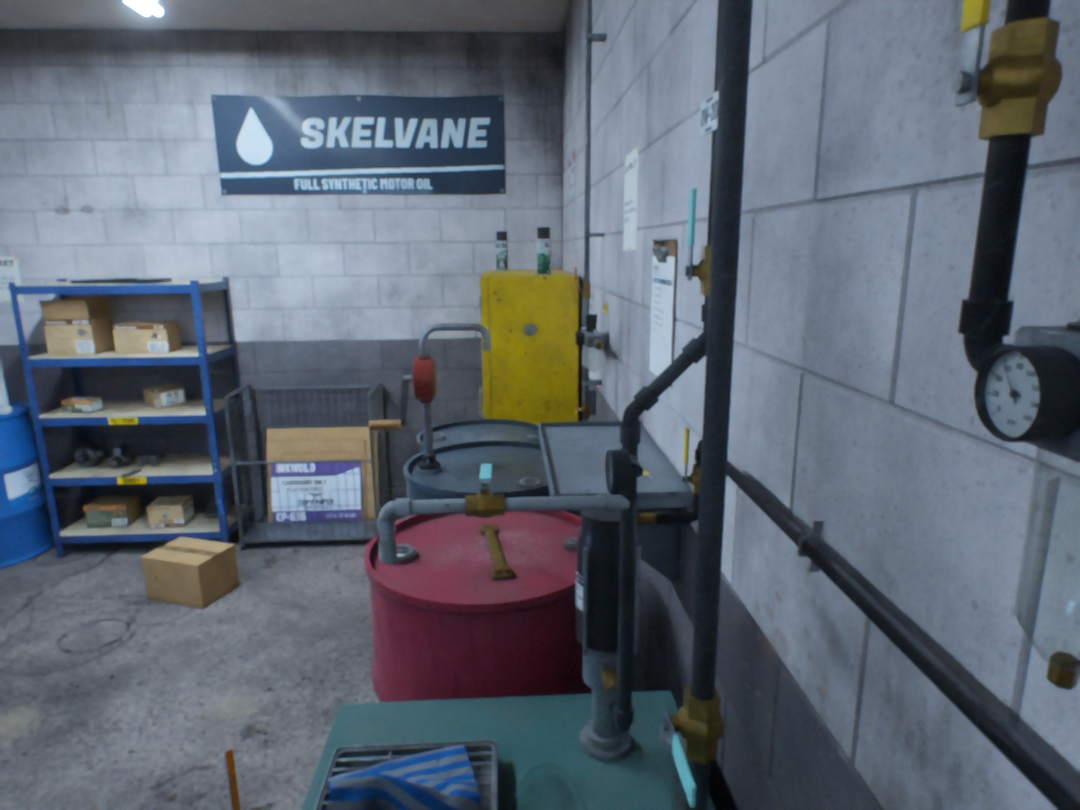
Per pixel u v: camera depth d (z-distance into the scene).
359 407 4.428
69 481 3.978
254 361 4.330
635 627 1.091
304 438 4.405
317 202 4.134
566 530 1.765
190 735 2.567
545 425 1.846
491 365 3.255
